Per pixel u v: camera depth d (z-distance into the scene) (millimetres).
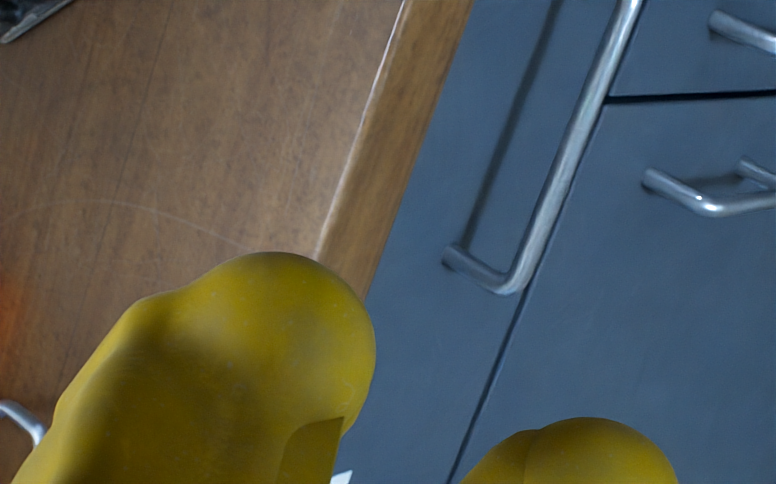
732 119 882
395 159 625
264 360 146
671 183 828
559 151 689
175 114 658
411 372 759
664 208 873
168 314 150
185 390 143
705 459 1106
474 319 779
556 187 691
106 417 135
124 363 142
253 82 632
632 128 803
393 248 697
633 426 986
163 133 663
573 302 847
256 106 632
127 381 140
